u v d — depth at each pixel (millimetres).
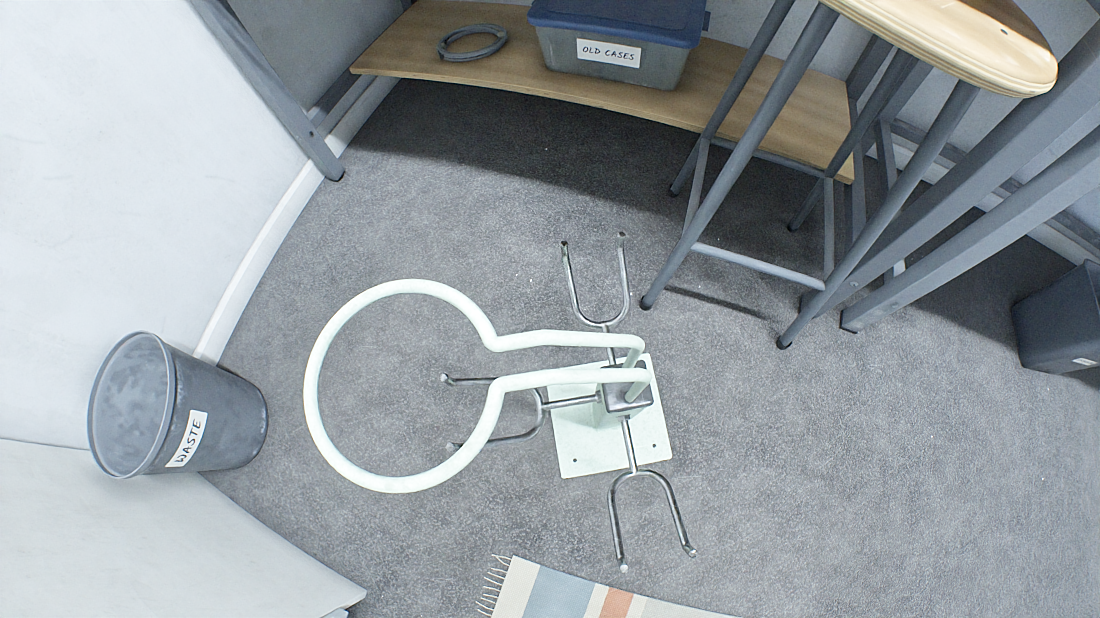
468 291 800
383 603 593
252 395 690
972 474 609
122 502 412
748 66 471
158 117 482
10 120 253
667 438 680
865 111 458
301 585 511
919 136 725
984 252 398
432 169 920
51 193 346
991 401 658
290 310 803
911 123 766
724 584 589
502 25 814
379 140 970
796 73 300
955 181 347
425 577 611
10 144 264
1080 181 241
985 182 314
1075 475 565
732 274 792
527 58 759
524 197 876
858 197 632
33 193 318
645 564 610
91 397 458
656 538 625
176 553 397
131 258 517
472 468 679
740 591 582
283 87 652
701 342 744
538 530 638
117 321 514
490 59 764
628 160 904
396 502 659
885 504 611
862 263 543
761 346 736
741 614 567
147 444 543
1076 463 575
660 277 666
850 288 603
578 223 846
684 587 592
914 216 425
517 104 988
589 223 845
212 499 610
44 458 349
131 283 528
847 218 636
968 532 567
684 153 908
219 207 678
